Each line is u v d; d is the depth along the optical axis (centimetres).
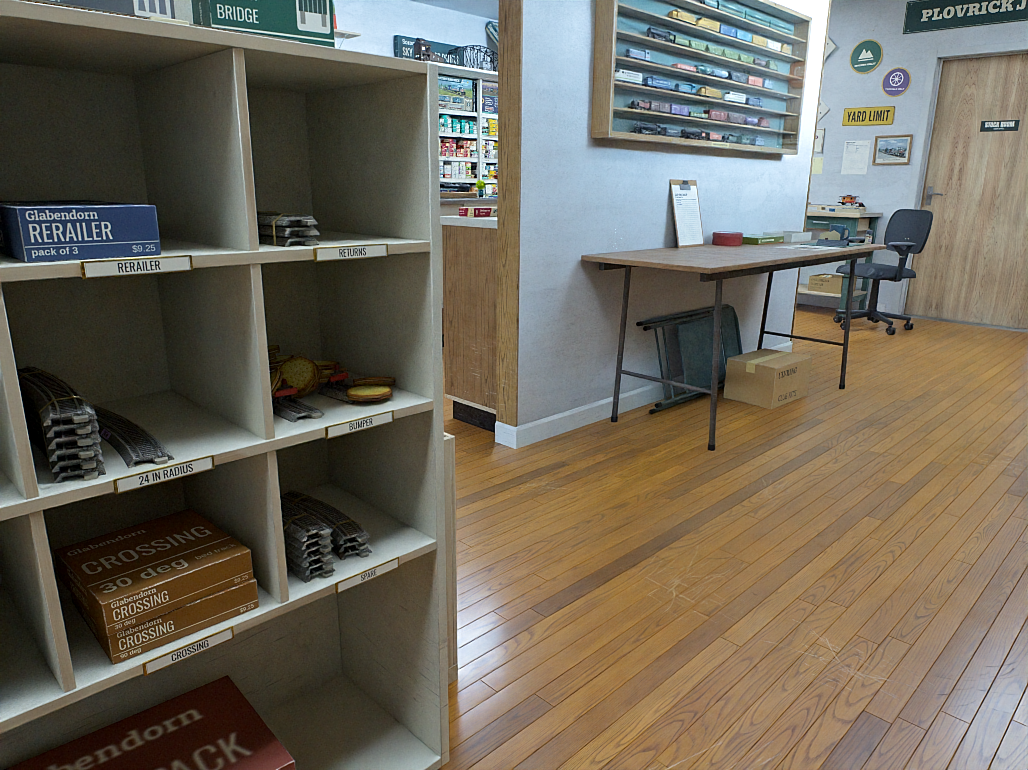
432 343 99.5
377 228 103.5
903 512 239.6
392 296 104.0
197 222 87.0
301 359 102.8
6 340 64.2
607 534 222.3
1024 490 258.2
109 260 68.5
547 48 261.9
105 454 79.6
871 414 344.3
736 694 152.3
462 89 677.2
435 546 107.8
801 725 143.5
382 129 98.4
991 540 220.8
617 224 311.9
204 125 80.7
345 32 585.9
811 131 424.5
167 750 99.6
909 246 522.9
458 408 326.2
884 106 593.7
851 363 445.2
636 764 133.4
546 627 174.9
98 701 106.4
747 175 381.9
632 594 189.5
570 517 233.2
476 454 286.6
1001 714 146.7
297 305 116.5
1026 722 144.4
